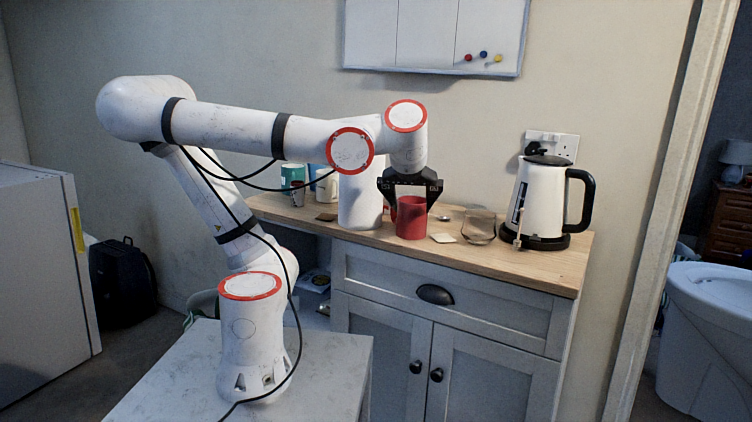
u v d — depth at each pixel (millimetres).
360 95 1556
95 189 2560
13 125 2751
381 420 1294
